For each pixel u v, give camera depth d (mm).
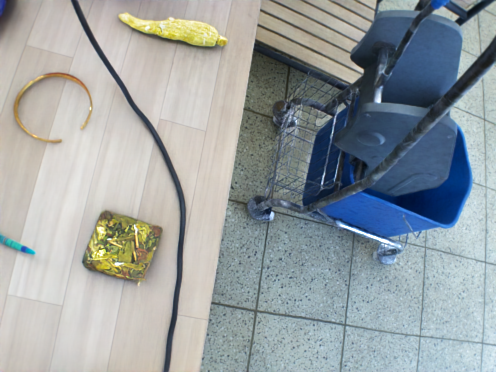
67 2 394
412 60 970
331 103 1313
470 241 1692
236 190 1410
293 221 1453
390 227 1262
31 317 330
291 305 1389
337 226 1279
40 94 368
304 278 1423
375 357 1447
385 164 870
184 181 395
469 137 1812
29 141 357
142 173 384
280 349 1346
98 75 389
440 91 1042
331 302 1436
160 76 409
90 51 391
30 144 357
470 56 1933
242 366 1296
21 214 344
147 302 362
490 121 1882
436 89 1040
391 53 959
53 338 332
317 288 1430
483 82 1924
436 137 827
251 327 1331
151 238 357
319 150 1328
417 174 979
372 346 1452
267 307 1361
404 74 1022
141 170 384
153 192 384
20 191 347
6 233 337
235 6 454
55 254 346
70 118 373
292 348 1359
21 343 323
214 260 389
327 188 1107
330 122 1319
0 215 338
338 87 1520
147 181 384
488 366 1600
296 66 1475
